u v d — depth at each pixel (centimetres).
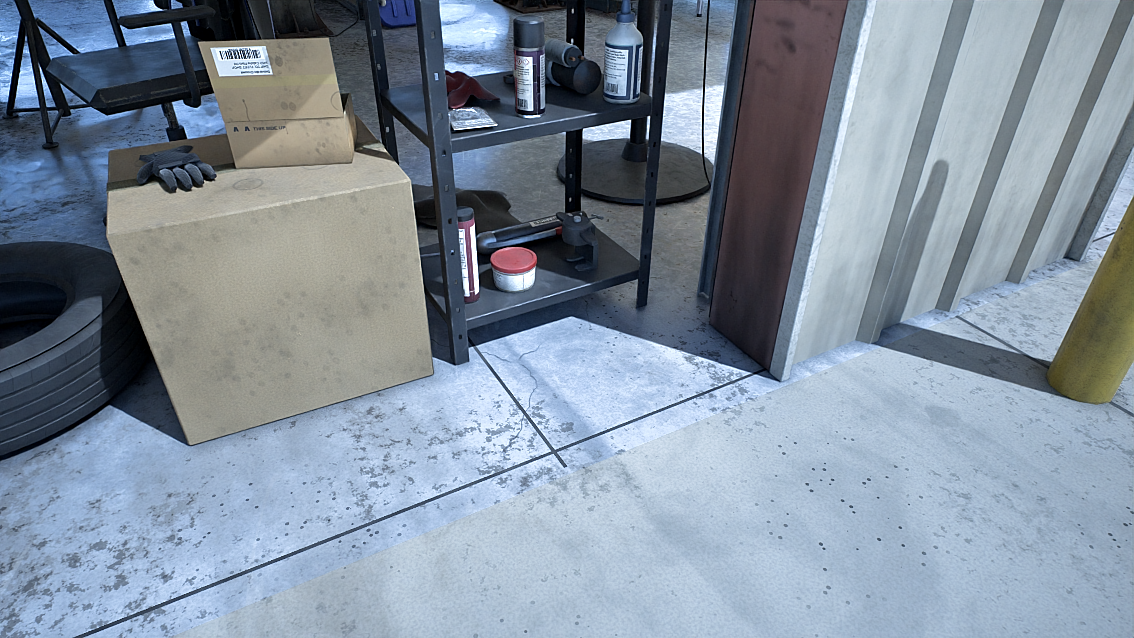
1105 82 175.5
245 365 148.1
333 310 150.9
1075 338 161.8
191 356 141.8
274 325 146.5
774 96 147.9
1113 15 168.1
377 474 145.7
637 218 241.3
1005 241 197.3
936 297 194.2
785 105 145.9
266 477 144.9
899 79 142.8
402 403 163.6
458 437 154.6
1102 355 157.8
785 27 140.5
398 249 150.6
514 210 245.9
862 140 146.6
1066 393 166.4
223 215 130.9
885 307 178.0
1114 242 151.1
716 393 167.0
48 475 145.1
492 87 174.3
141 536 132.8
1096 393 162.8
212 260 134.1
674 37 448.4
